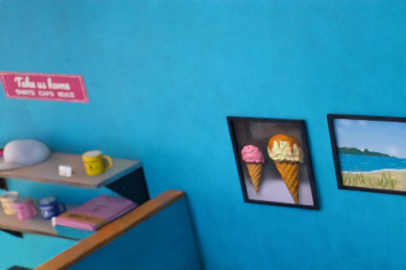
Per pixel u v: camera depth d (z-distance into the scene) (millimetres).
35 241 4085
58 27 3419
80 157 3638
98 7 3274
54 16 3404
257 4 2923
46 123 3694
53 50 3487
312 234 3237
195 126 3291
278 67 2991
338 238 3185
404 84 2782
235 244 3454
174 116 3322
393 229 3047
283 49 2950
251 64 3041
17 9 3487
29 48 3550
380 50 2772
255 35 2981
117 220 3222
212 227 3476
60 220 3469
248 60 3040
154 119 3379
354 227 3127
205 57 3127
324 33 2845
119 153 3555
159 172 3490
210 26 3058
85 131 3598
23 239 4124
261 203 3270
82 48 3405
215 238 3495
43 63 3547
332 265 3254
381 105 2856
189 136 3328
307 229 3239
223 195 3373
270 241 3356
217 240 3494
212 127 3252
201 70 3162
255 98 3096
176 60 3199
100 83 3438
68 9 3352
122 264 3162
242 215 3369
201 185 3407
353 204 3085
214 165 3329
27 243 4122
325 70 2904
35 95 3648
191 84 3213
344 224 3143
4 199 3761
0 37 3606
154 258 3323
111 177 3360
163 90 3292
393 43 2739
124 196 3451
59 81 3541
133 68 3319
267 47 2978
